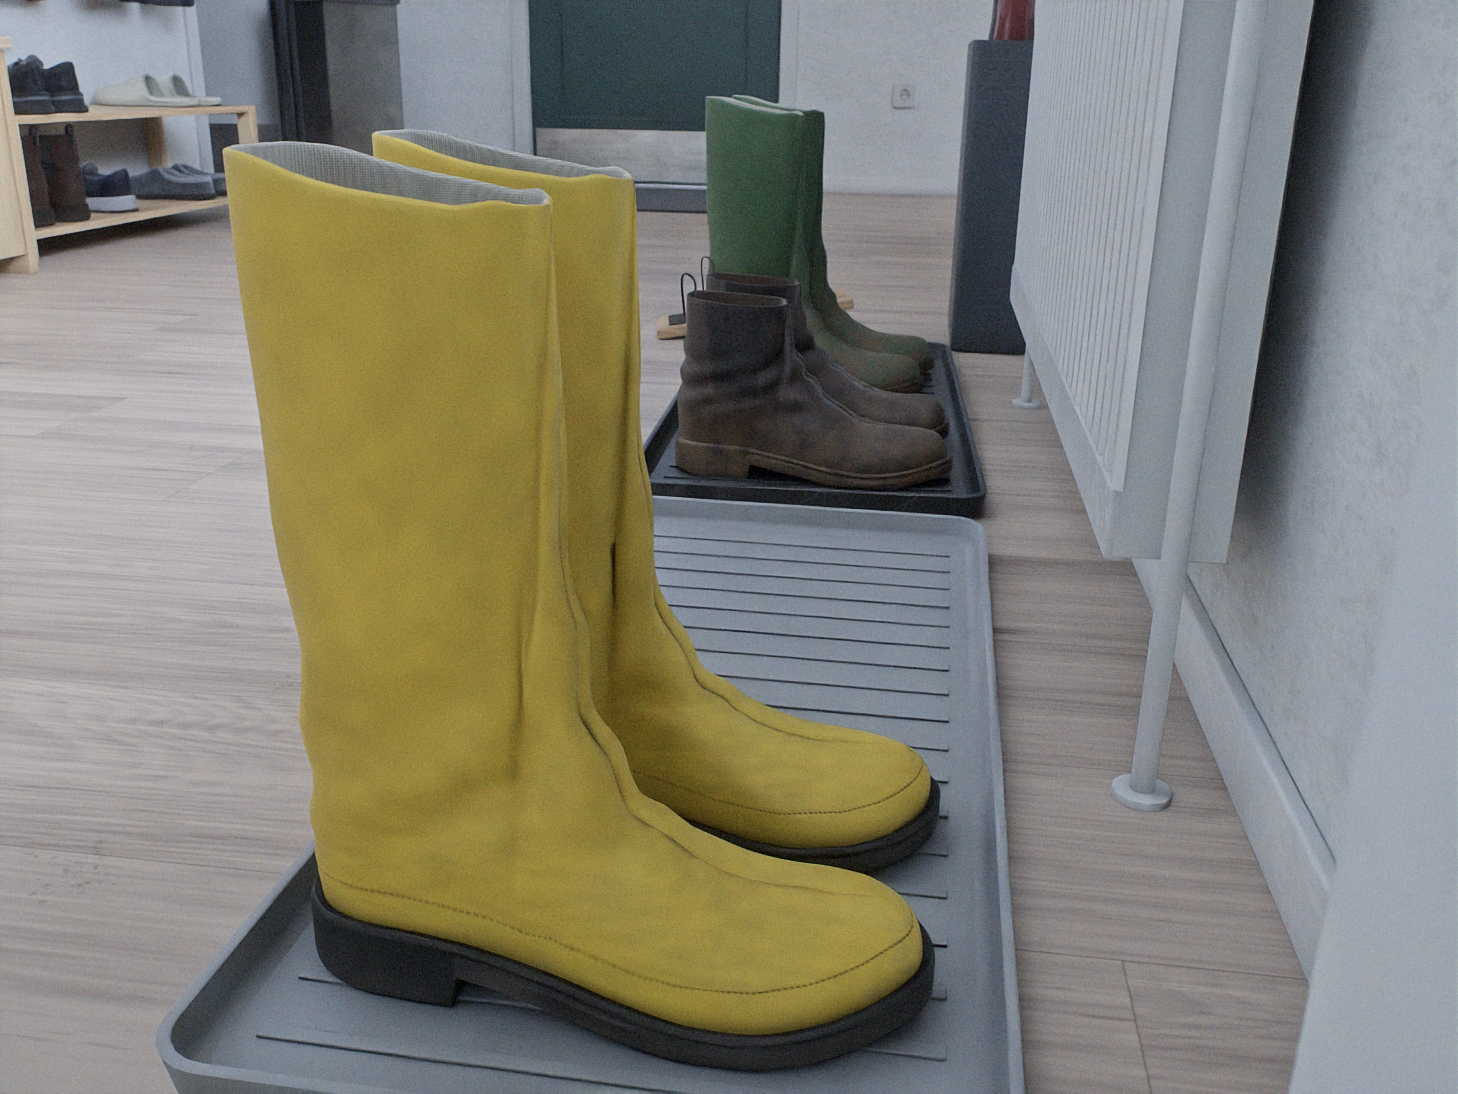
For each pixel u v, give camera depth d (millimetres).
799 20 4620
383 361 495
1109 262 846
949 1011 600
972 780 797
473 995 602
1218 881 712
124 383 1767
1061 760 835
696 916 567
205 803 769
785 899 587
